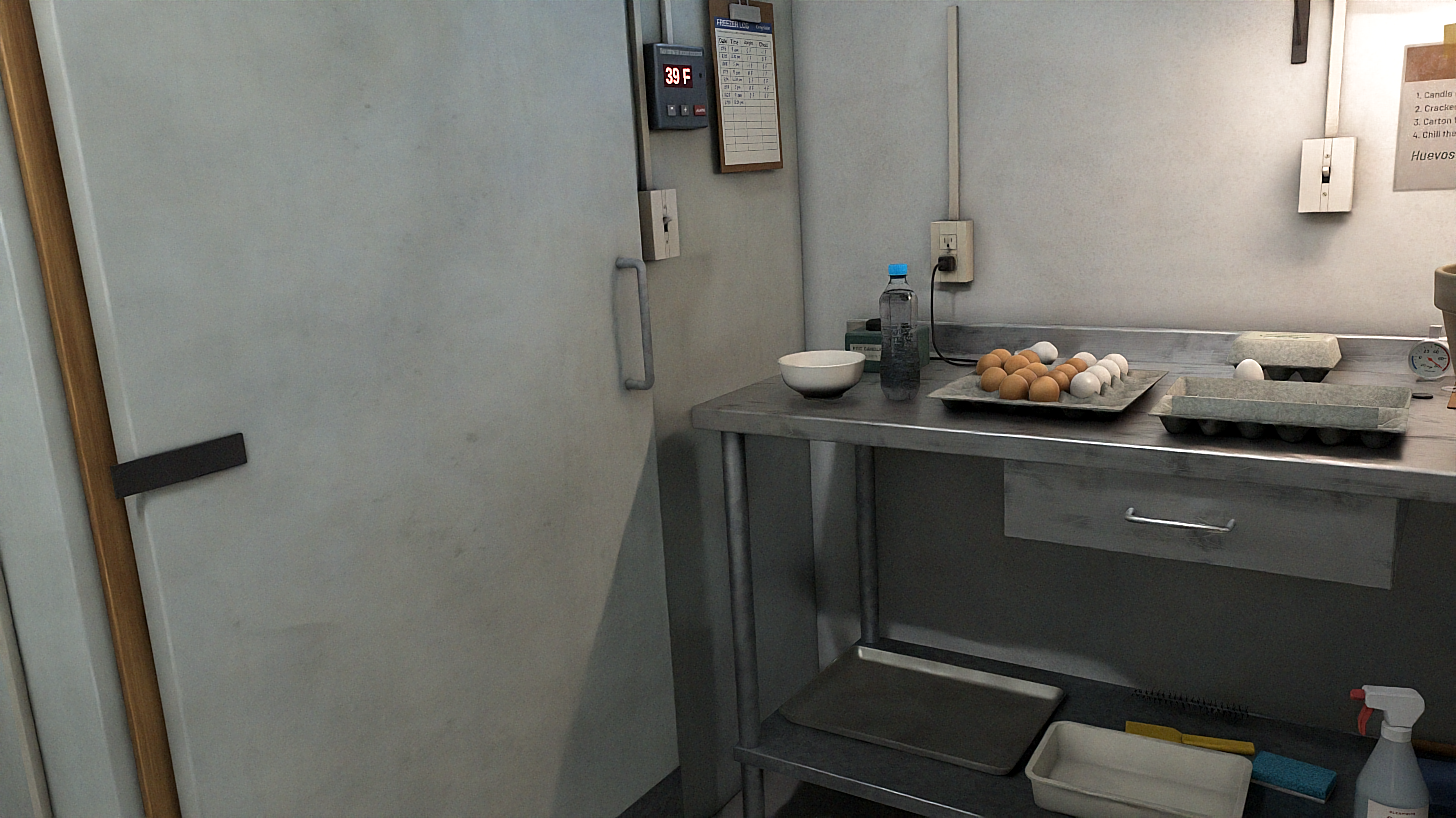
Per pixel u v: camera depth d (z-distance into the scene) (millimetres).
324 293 1352
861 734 2026
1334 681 2035
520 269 1628
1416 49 1766
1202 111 1947
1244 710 2082
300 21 1299
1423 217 1809
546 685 1745
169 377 1199
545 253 1670
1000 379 1759
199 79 1203
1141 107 1998
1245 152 1925
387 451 1450
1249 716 2060
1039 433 1598
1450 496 1328
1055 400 1676
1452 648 1922
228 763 1293
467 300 1546
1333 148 1819
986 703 2155
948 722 2092
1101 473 1586
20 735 1311
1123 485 1573
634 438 1886
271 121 1277
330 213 1351
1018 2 2073
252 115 1257
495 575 1632
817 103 2334
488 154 1559
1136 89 1996
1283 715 2096
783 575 2466
